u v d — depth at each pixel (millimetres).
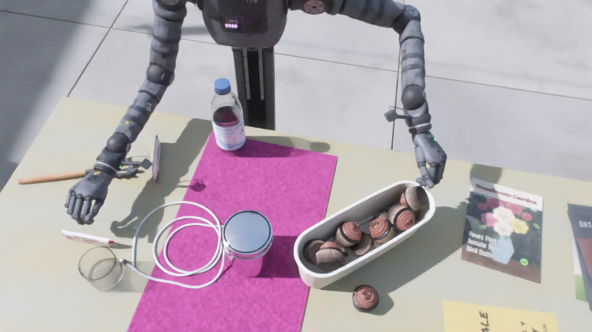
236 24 1227
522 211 1321
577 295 1188
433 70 2716
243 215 1118
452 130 2464
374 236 1158
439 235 1273
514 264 1228
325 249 1063
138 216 1272
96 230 1245
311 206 1304
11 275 1168
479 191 1353
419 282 1195
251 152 1403
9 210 1269
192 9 2948
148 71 1343
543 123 2514
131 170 1345
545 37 2915
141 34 2799
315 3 1183
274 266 1200
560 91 2655
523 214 1315
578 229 1286
